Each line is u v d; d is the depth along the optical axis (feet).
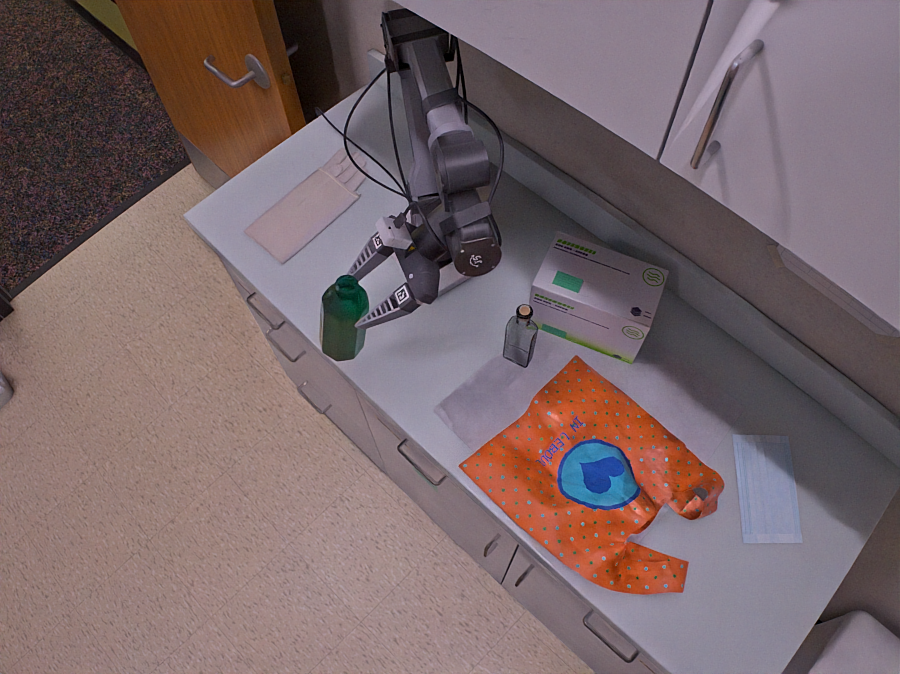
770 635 2.884
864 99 1.210
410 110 3.187
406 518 6.141
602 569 2.974
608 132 3.381
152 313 7.234
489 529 4.061
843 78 1.215
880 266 1.447
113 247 7.683
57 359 6.980
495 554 4.573
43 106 8.967
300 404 6.696
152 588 5.833
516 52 1.893
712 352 3.586
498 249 2.530
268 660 5.544
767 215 1.617
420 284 2.695
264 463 6.408
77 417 6.651
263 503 6.220
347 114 4.483
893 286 1.453
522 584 4.638
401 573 5.903
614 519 3.051
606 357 3.580
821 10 1.152
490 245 2.503
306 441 6.510
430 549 6.002
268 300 3.804
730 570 3.037
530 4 1.716
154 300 7.314
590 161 3.647
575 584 3.033
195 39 4.981
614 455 3.258
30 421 6.631
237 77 4.876
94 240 7.744
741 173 1.590
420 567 5.927
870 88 1.184
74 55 9.502
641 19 1.492
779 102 1.370
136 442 6.518
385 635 5.647
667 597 2.990
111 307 7.283
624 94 1.702
